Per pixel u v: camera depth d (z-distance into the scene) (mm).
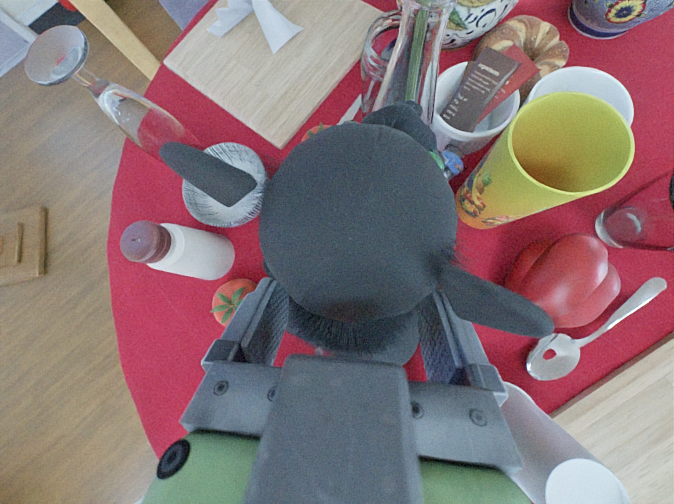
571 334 259
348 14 340
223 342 96
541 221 280
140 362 303
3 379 1138
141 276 322
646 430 229
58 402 1092
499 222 248
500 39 285
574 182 200
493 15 264
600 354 253
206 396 74
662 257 261
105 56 1395
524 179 169
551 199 173
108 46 1405
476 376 84
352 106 323
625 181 278
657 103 288
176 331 305
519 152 237
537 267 224
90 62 1400
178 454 61
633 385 236
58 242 1227
